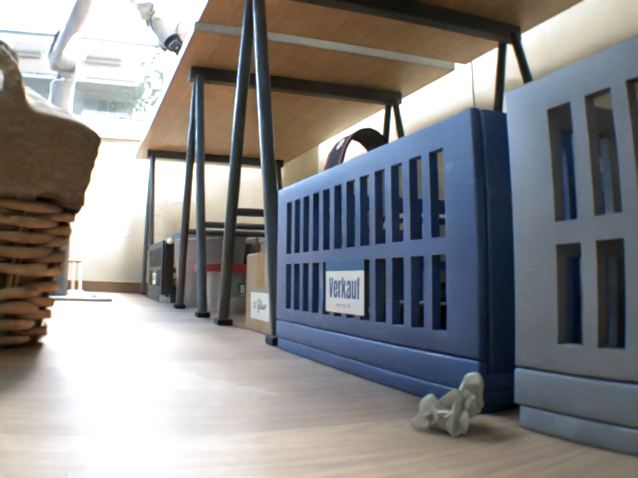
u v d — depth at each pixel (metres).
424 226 0.496
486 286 0.421
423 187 0.502
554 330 0.339
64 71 2.211
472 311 0.422
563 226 0.341
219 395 0.486
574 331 0.444
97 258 3.078
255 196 3.433
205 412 0.420
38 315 0.734
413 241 0.511
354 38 1.514
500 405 0.409
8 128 0.644
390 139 2.199
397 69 1.735
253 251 2.330
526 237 0.373
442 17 1.306
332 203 0.689
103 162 3.174
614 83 0.307
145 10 2.011
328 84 1.868
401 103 1.949
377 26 1.436
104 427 0.359
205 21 1.420
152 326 1.136
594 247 0.315
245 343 0.891
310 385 0.542
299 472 0.286
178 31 1.998
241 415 0.415
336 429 0.376
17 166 0.668
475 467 0.283
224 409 0.433
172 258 2.174
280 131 2.507
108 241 3.113
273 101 2.080
